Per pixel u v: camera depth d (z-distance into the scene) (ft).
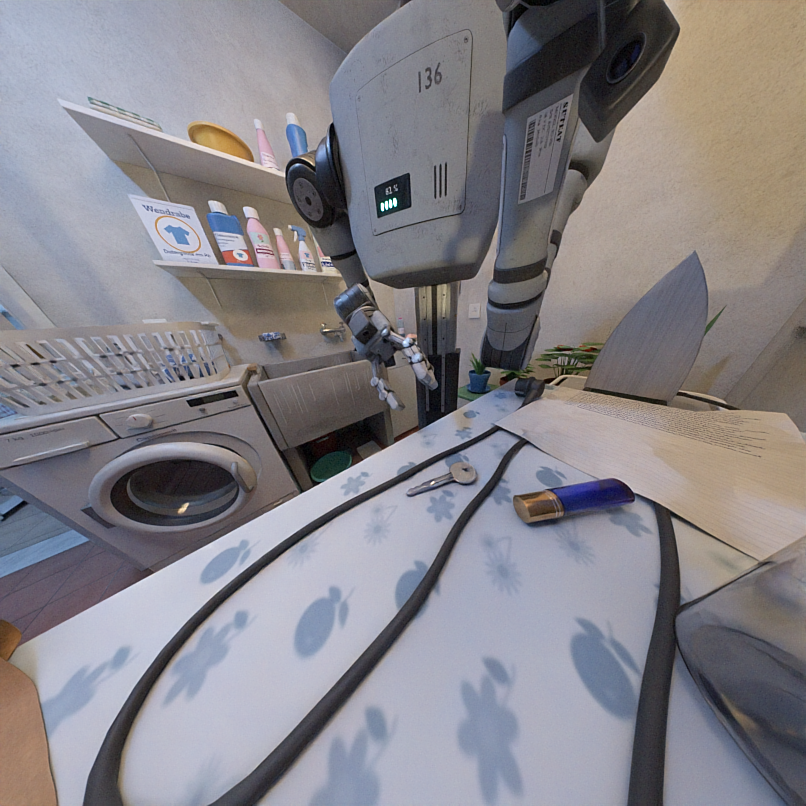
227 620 0.320
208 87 2.649
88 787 0.198
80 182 2.310
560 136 0.420
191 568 0.398
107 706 0.251
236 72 2.752
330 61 3.300
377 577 0.360
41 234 2.261
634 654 0.257
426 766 0.203
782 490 0.449
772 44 1.214
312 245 3.955
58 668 0.285
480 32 0.663
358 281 1.571
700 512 0.413
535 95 0.388
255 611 0.328
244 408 2.574
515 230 0.570
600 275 2.150
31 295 2.334
